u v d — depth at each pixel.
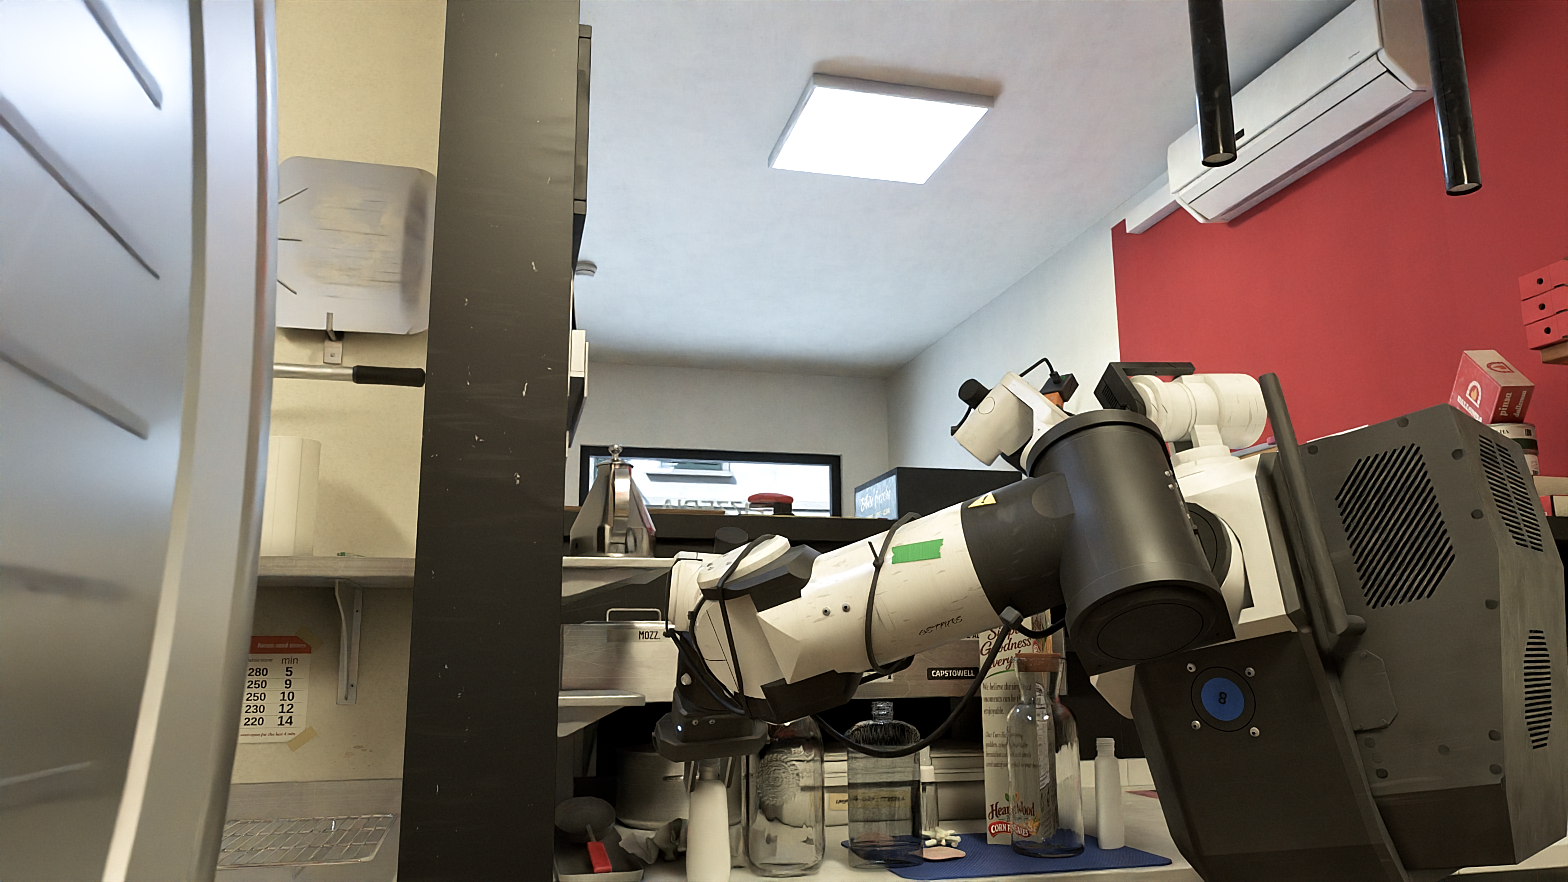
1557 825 0.763
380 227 1.961
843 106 3.464
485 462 1.172
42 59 0.115
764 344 6.191
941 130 3.627
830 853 1.399
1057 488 0.723
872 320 5.773
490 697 1.129
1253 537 0.758
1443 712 0.694
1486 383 2.383
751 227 4.524
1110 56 3.264
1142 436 0.734
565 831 1.452
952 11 3.031
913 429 6.463
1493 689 0.677
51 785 0.122
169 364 0.157
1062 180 4.106
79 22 0.123
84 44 0.125
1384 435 0.740
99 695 0.135
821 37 3.151
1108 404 0.943
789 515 2.076
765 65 3.296
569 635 1.531
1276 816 0.751
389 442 1.911
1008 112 3.592
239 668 0.200
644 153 3.858
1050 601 0.734
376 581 1.722
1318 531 0.726
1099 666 0.718
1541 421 2.524
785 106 3.541
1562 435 2.472
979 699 1.962
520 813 1.115
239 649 0.200
